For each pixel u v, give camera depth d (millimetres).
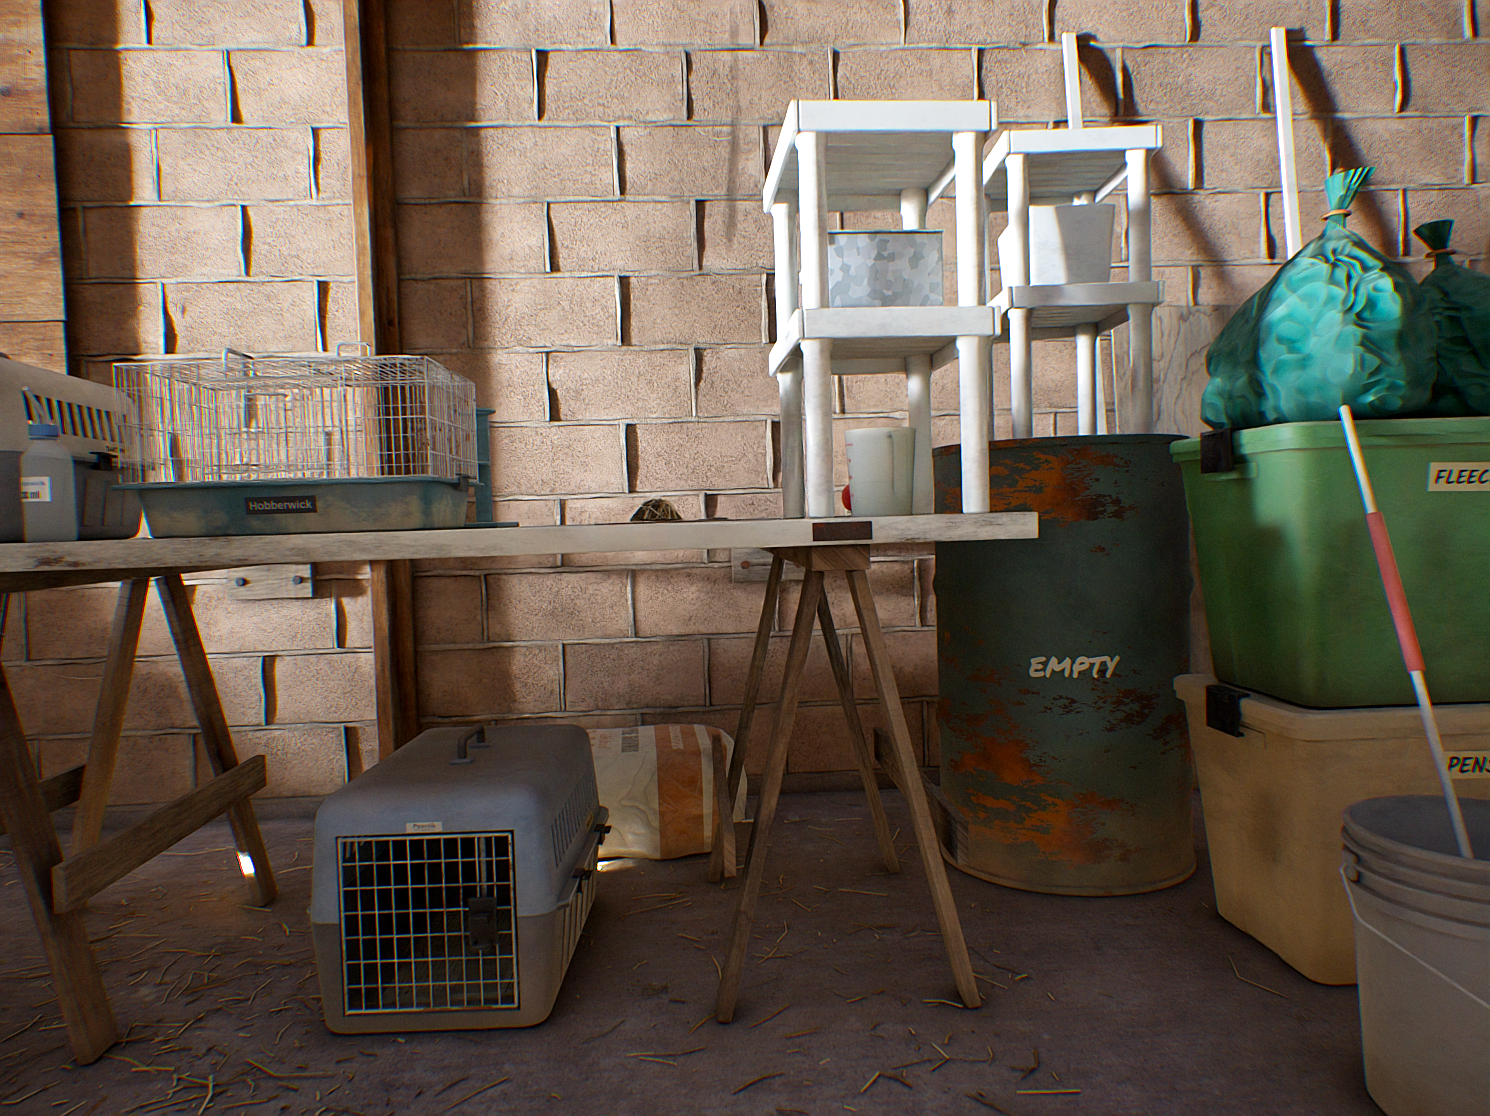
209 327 2766
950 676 2272
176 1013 1709
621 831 2375
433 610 2833
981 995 1672
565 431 2835
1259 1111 1341
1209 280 2929
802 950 1871
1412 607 1643
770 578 2228
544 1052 1542
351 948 1752
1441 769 1403
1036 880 2120
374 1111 1402
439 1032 1613
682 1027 1603
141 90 2730
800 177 1575
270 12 2743
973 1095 1394
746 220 2842
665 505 1928
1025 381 2111
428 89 2776
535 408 2826
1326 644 1644
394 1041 1590
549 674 2858
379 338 2733
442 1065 1515
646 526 1513
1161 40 2891
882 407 2886
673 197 2819
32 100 2663
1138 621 2078
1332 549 1624
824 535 1529
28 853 1532
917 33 2850
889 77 2850
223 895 2254
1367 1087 1373
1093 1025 1572
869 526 1532
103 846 1622
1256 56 2911
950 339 1782
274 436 2787
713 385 2854
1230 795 1882
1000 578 2129
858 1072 1459
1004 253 2358
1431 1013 1248
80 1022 1546
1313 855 1652
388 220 2738
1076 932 1914
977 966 1784
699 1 2810
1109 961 1790
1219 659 1930
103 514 1824
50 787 2079
